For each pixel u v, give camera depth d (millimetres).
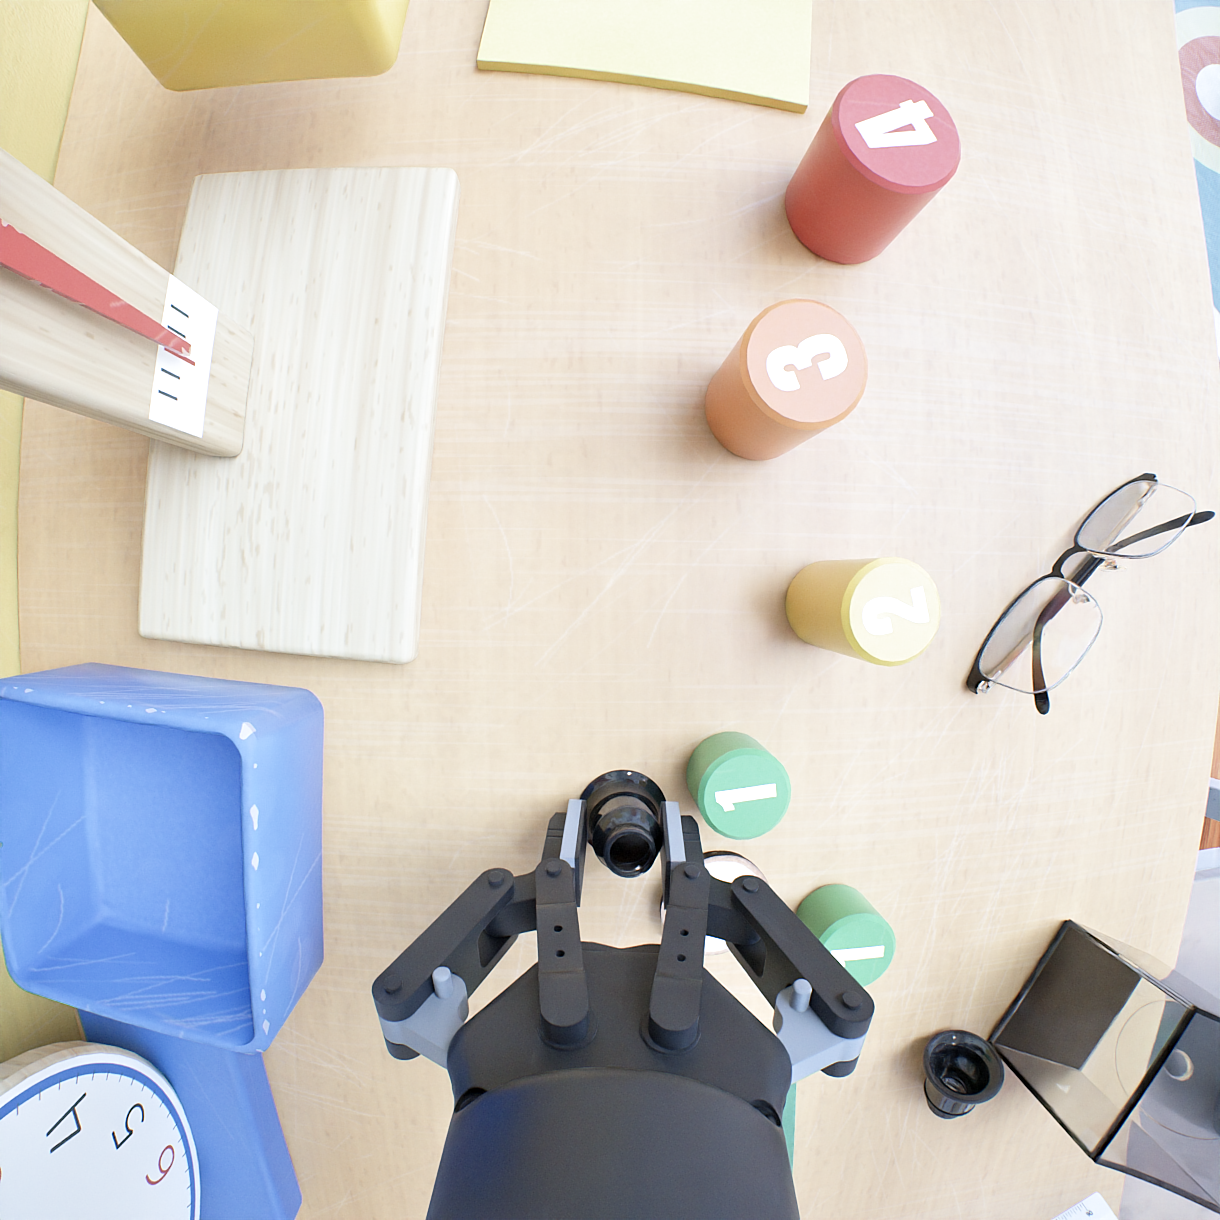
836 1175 249
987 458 241
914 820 245
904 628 186
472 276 236
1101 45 237
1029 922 247
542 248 236
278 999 144
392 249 220
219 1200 219
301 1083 244
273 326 220
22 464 234
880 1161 250
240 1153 218
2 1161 134
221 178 217
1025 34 236
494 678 240
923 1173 251
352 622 223
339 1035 243
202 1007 146
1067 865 247
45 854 153
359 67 168
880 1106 249
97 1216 159
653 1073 100
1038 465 242
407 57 233
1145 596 244
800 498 240
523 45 228
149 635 222
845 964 217
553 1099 95
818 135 197
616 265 237
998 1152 251
